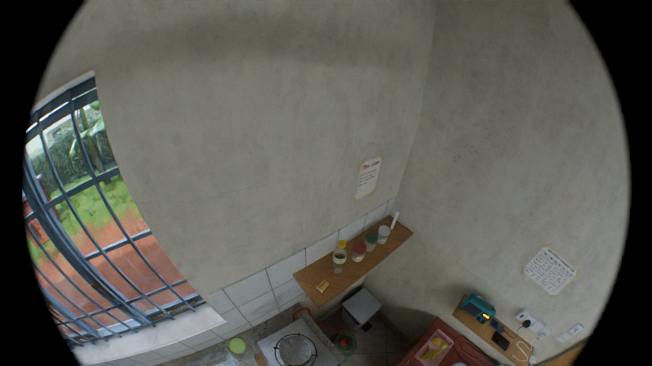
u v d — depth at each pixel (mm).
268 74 419
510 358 529
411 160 1087
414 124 968
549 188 501
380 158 906
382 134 827
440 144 912
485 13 461
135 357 450
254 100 433
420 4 559
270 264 784
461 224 929
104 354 326
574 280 371
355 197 932
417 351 970
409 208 1201
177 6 209
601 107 193
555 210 485
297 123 544
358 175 862
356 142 745
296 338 856
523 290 640
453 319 1081
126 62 203
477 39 557
